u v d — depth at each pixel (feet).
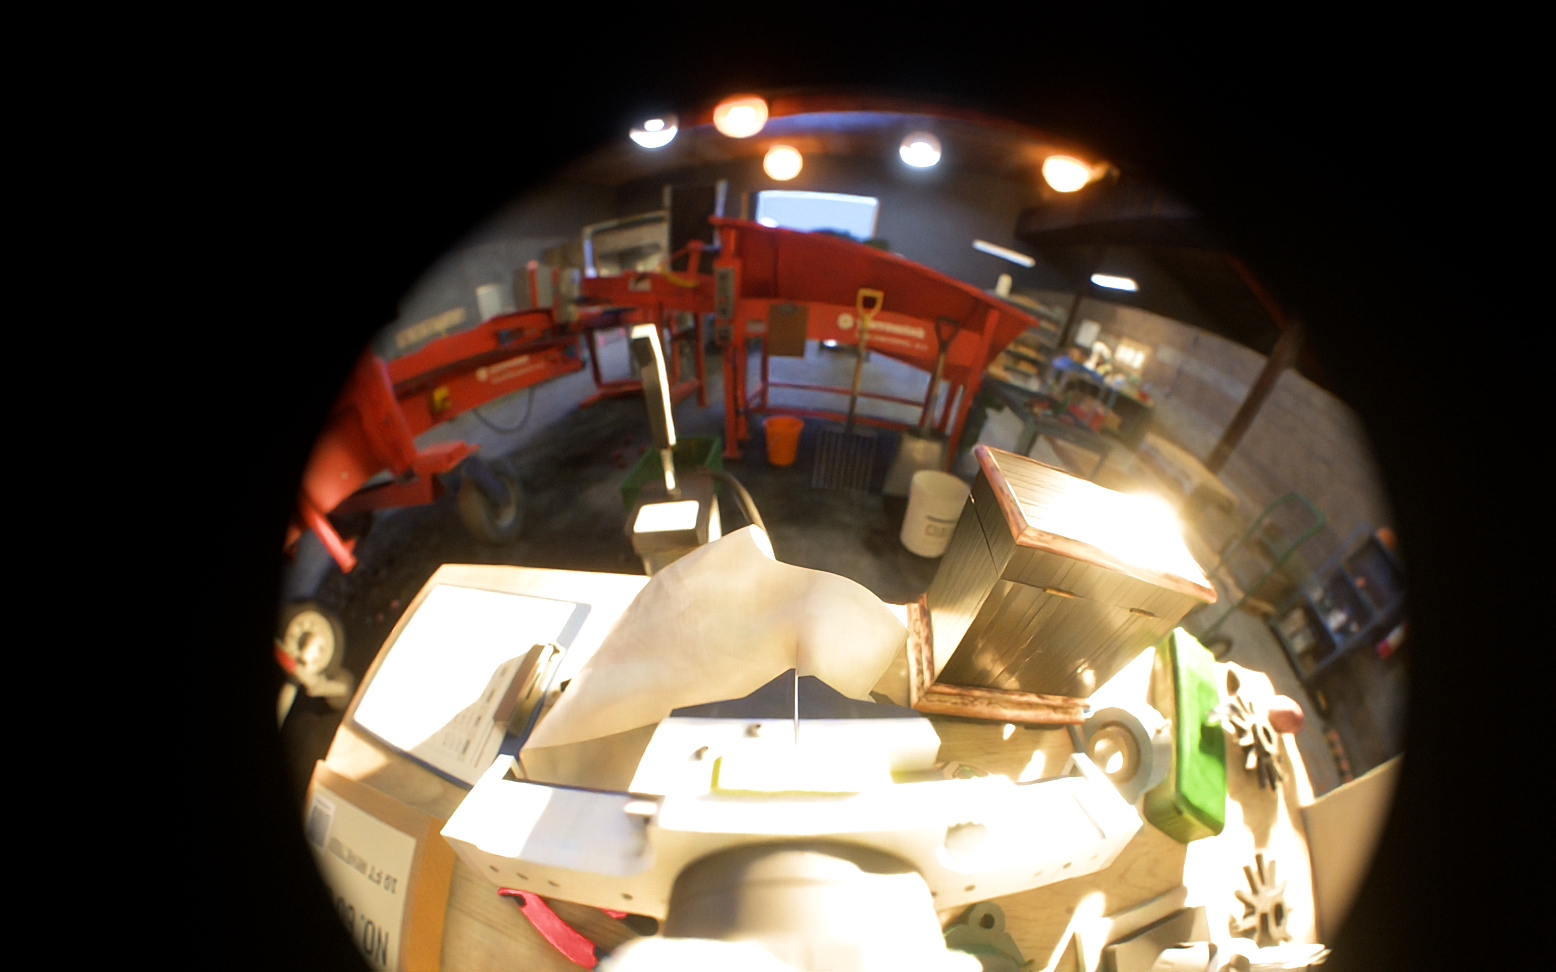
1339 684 5.399
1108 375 15.873
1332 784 4.425
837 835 0.191
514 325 3.776
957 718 1.023
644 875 0.199
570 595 1.183
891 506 7.081
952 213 21.653
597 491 6.420
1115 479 10.206
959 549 0.820
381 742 0.694
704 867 0.179
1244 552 7.525
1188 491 9.486
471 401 3.654
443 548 5.011
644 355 1.667
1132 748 0.861
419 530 5.217
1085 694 0.911
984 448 0.678
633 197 18.424
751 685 0.616
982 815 0.258
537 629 1.062
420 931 0.407
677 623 0.641
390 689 0.794
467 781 0.728
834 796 0.209
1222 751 0.933
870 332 5.396
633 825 0.226
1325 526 5.737
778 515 6.421
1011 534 0.569
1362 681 4.555
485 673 0.929
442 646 0.945
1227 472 9.779
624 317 6.759
